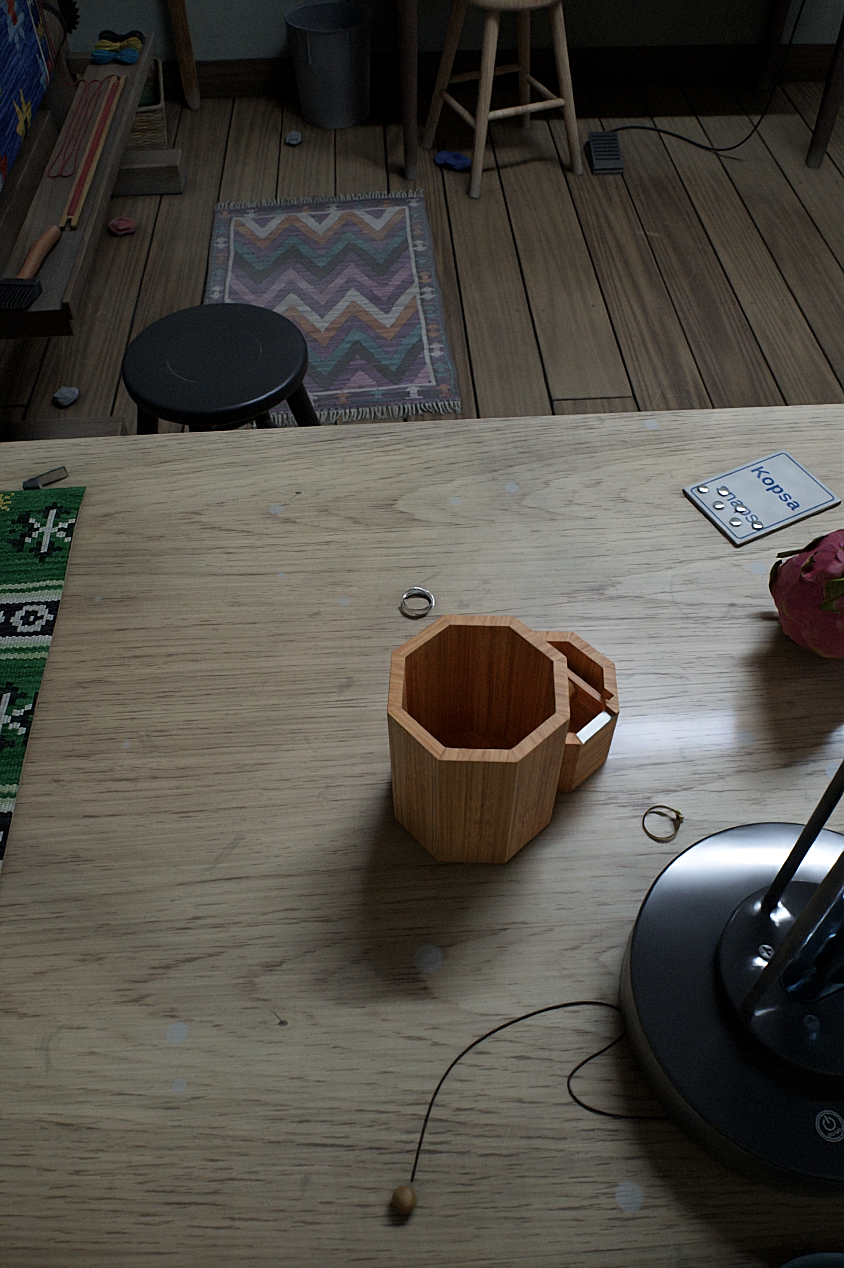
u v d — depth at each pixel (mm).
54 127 2379
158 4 2709
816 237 2396
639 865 499
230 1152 416
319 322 2167
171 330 1480
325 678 574
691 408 1978
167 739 548
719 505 656
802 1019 403
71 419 1845
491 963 467
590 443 703
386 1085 433
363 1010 454
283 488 675
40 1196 405
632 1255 391
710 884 455
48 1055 441
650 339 2127
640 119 2809
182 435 711
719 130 2764
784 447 699
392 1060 440
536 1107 427
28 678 571
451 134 2752
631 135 2744
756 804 520
